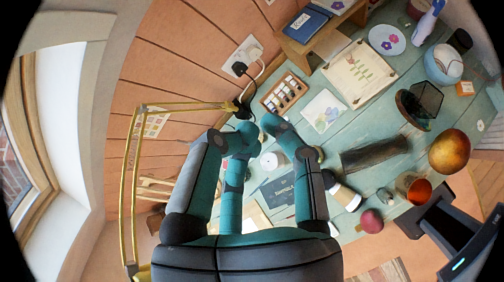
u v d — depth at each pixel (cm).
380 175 37.2
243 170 12.0
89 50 12.6
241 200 11.6
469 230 20.2
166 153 64.6
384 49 34.1
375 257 87.7
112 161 44.7
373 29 34.5
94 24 10.3
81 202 38.1
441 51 20.9
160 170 73.4
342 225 42.6
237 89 57.5
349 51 38.1
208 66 40.7
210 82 46.7
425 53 24.2
